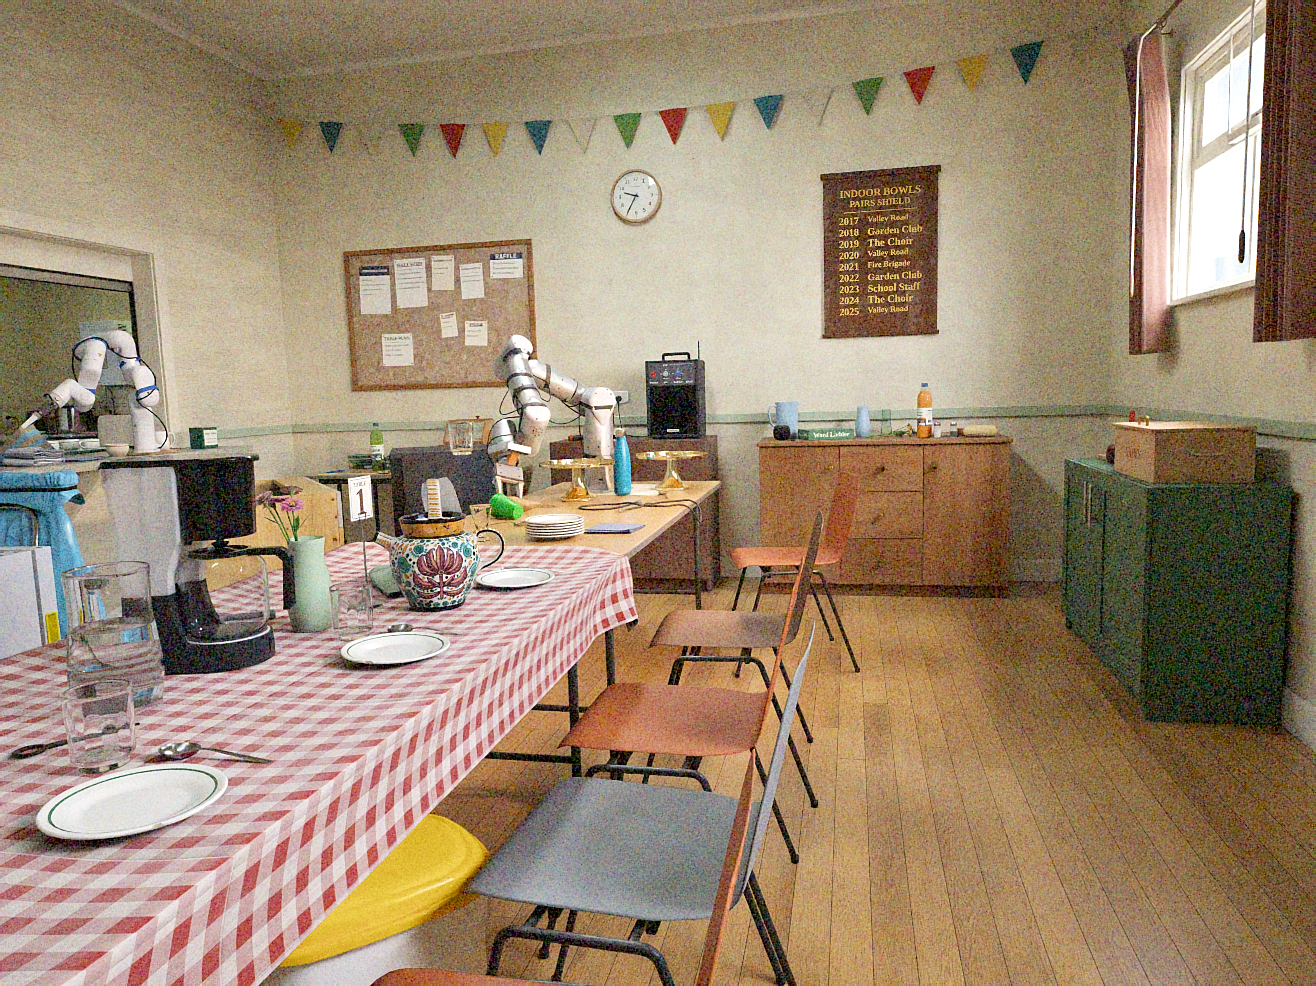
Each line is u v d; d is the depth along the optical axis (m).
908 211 4.973
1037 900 1.981
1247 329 3.183
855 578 4.818
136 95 4.682
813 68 5.005
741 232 5.197
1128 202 4.536
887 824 2.341
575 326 5.474
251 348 5.570
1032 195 4.849
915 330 5.038
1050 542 5.048
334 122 5.606
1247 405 3.186
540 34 5.205
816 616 4.453
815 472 4.793
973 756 2.746
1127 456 3.265
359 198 5.668
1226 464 2.934
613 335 5.431
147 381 4.328
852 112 4.990
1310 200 2.534
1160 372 4.080
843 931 1.890
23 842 0.879
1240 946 1.801
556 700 3.359
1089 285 4.844
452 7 4.806
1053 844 2.215
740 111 5.116
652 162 5.255
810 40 4.990
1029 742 2.838
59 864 0.835
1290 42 2.558
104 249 4.558
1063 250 4.850
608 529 2.689
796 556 3.728
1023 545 5.080
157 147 4.822
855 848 2.225
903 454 4.686
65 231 4.233
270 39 5.156
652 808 1.526
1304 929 1.849
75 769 1.053
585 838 1.429
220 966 0.824
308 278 5.810
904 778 2.609
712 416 5.346
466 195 5.518
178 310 4.967
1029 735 2.893
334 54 5.411
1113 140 4.735
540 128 5.340
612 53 5.227
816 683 3.458
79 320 8.544
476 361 5.622
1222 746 2.762
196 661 1.402
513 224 5.478
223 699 1.284
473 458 4.464
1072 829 2.285
